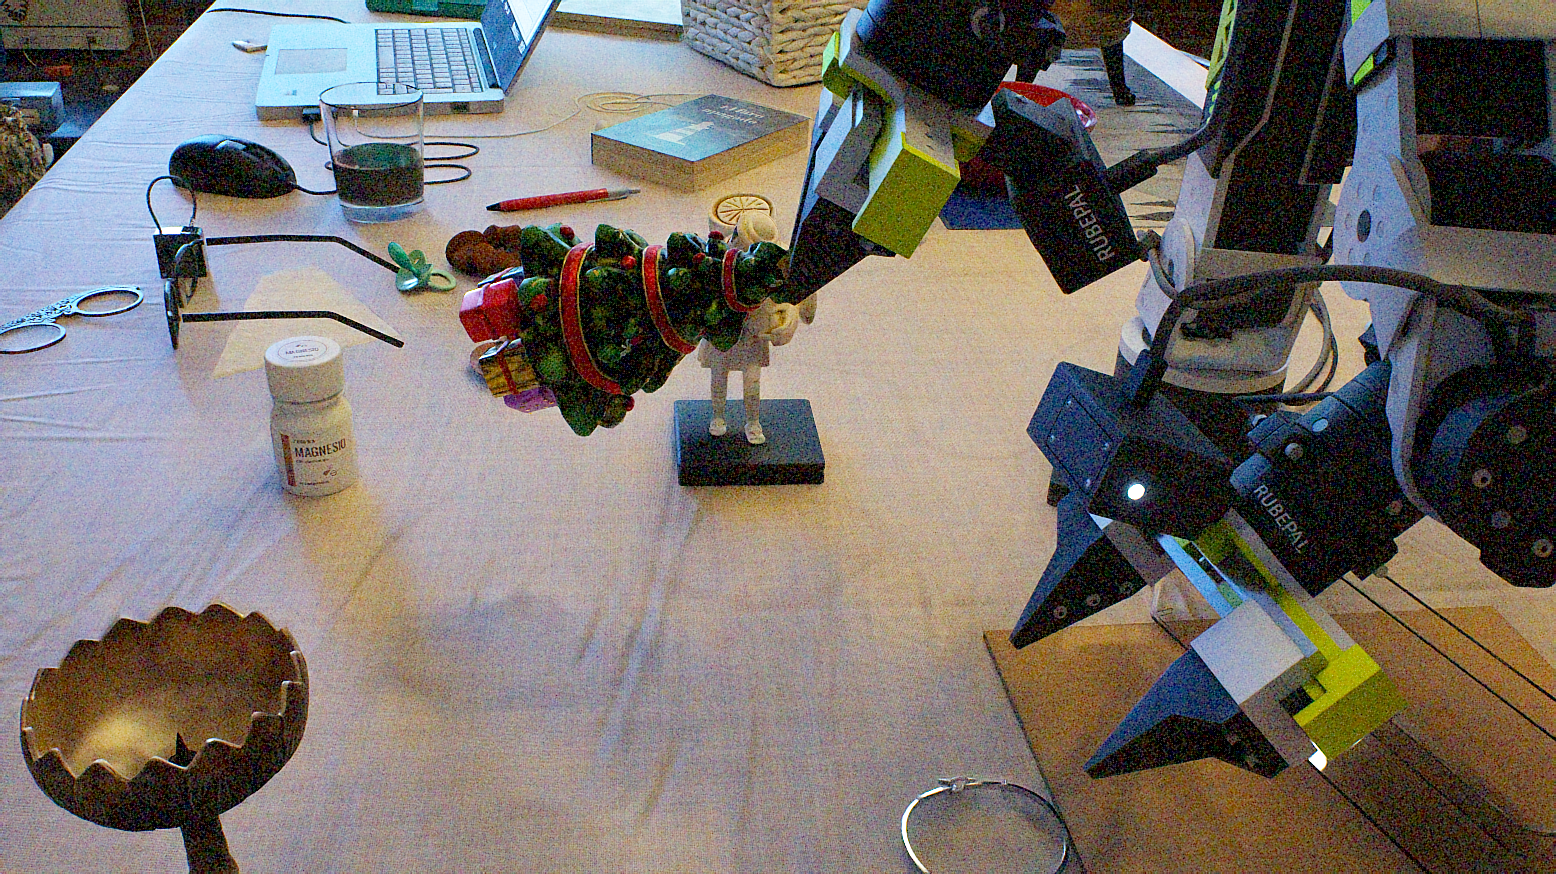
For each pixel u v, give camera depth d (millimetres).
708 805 572
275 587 690
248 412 843
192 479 774
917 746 609
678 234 550
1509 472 443
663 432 844
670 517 762
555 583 703
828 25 1526
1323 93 667
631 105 1450
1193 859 552
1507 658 677
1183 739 501
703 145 1248
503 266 1032
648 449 826
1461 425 448
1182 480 479
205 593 683
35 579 686
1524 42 503
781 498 784
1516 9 502
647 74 1560
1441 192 493
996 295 1053
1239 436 771
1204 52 3111
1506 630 697
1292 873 548
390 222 1129
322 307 980
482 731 605
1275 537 511
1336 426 514
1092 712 628
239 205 1147
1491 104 499
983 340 981
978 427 868
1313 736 460
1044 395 528
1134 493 477
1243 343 782
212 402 852
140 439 809
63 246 1054
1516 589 737
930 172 434
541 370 539
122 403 846
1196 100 1566
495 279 574
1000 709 633
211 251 1059
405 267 1002
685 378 909
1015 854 556
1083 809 574
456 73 1477
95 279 1004
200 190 1170
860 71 485
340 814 559
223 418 835
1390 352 484
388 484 778
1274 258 711
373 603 682
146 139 1282
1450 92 499
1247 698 467
